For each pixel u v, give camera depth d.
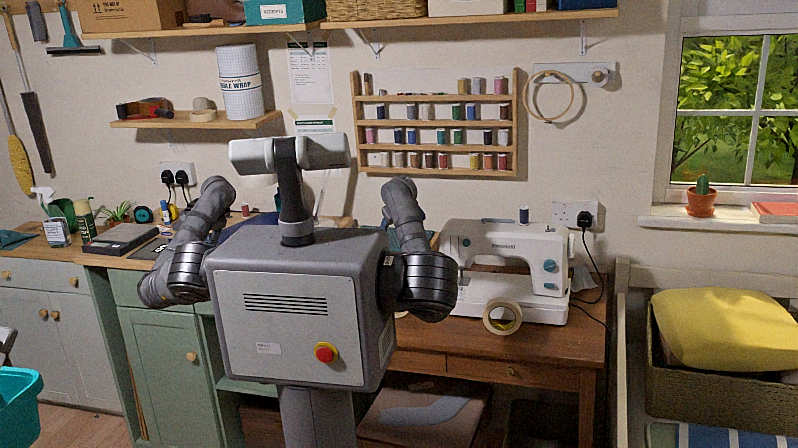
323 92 2.351
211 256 1.223
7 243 2.690
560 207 2.216
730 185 2.195
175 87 2.526
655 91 2.023
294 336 1.231
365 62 2.264
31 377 1.060
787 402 1.743
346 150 1.207
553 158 2.195
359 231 1.284
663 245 2.196
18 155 2.804
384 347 1.280
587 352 1.836
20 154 2.807
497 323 2.011
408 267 1.218
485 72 2.149
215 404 2.403
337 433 1.334
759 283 2.095
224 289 1.229
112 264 2.259
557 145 2.175
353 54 2.266
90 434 2.817
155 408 2.489
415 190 1.768
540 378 1.893
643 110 2.054
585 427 1.905
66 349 2.778
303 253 1.205
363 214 2.491
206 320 2.300
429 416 2.062
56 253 2.613
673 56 2.081
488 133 2.183
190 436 2.490
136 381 2.456
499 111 2.184
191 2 2.262
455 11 1.923
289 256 1.197
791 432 1.770
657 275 2.185
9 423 0.999
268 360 1.268
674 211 2.186
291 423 1.322
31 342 2.835
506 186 2.281
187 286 1.308
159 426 2.521
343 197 2.489
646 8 1.945
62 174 2.860
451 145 2.228
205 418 2.421
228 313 1.248
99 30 2.255
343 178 2.458
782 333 1.800
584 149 2.154
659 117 2.162
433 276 1.199
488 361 1.924
